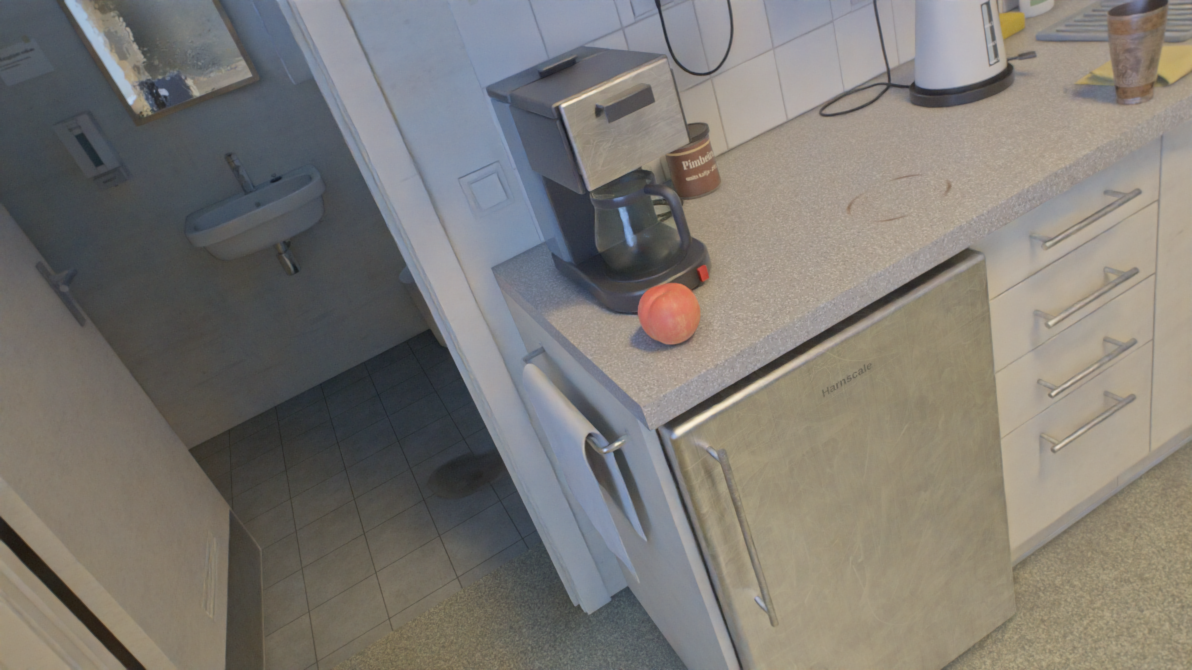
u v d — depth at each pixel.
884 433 1.180
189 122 2.863
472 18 1.322
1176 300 1.459
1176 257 1.413
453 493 2.453
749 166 1.518
